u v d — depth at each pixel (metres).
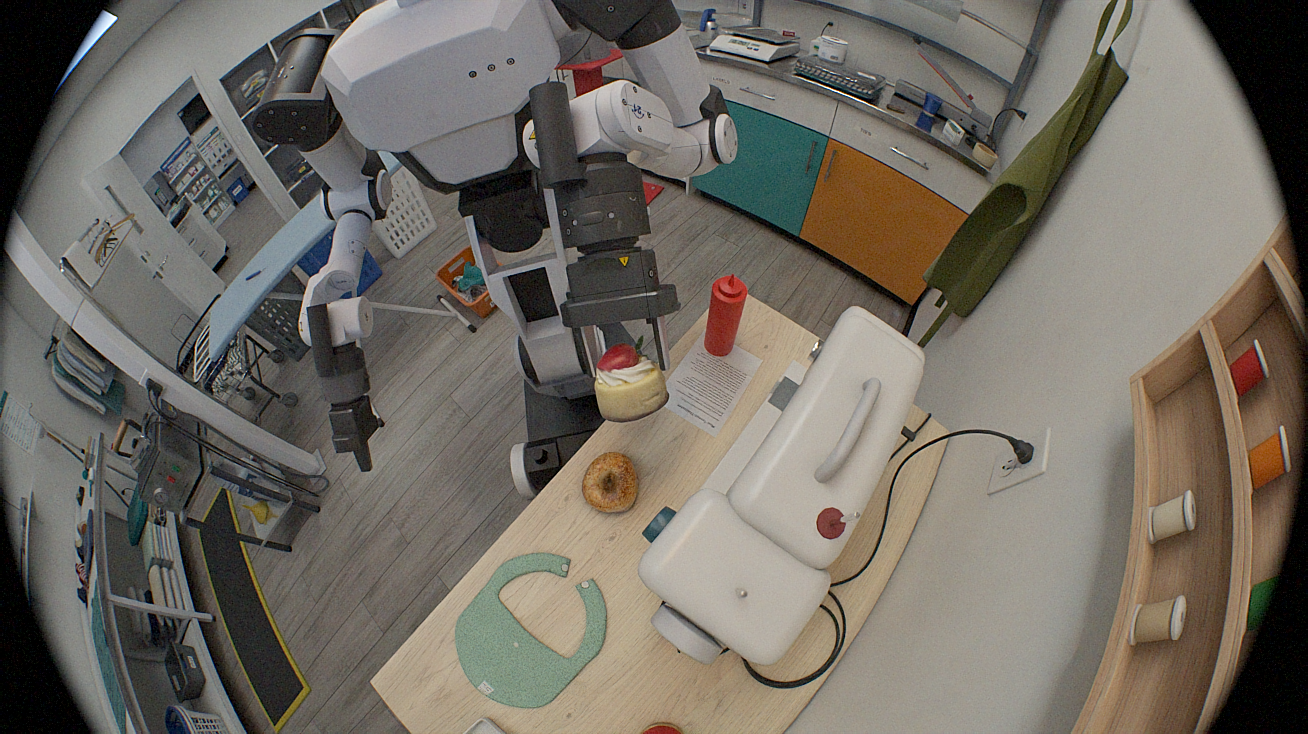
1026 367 0.412
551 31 0.283
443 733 0.380
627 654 0.463
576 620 0.488
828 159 1.316
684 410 0.641
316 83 0.232
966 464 0.475
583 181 0.297
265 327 1.357
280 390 1.585
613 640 0.473
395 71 0.234
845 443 0.280
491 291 0.654
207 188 2.747
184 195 1.687
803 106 1.196
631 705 0.423
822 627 0.462
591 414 1.273
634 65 0.374
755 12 1.278
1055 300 0.375
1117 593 0.094
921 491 0.545
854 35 1.131
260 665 0.827
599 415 1.270
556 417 1.272
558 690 0.431
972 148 0.909
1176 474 0.074
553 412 1.281
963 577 0.319
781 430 0.327
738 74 1.249
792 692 0.416
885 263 1.494
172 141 1.636
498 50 0.259
